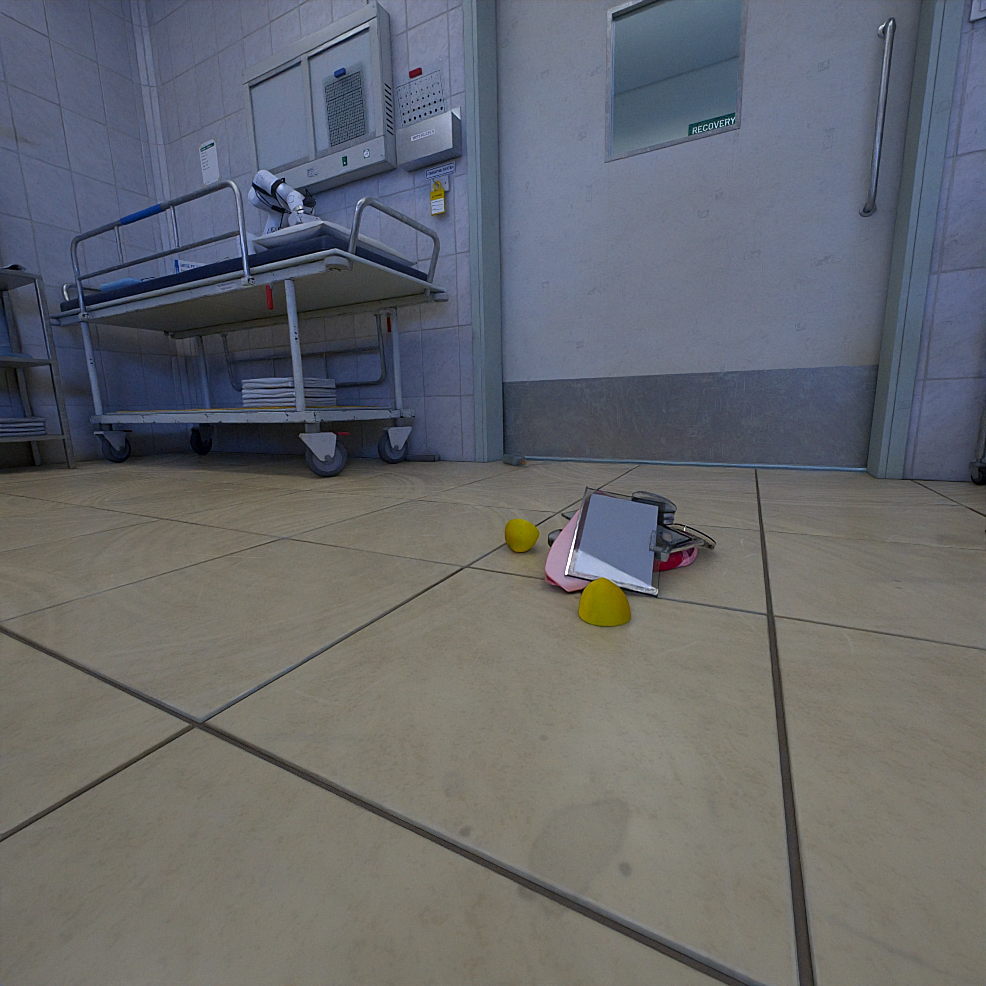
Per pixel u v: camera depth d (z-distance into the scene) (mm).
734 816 289
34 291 2380
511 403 2225
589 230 1938
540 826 285
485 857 269
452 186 2009
